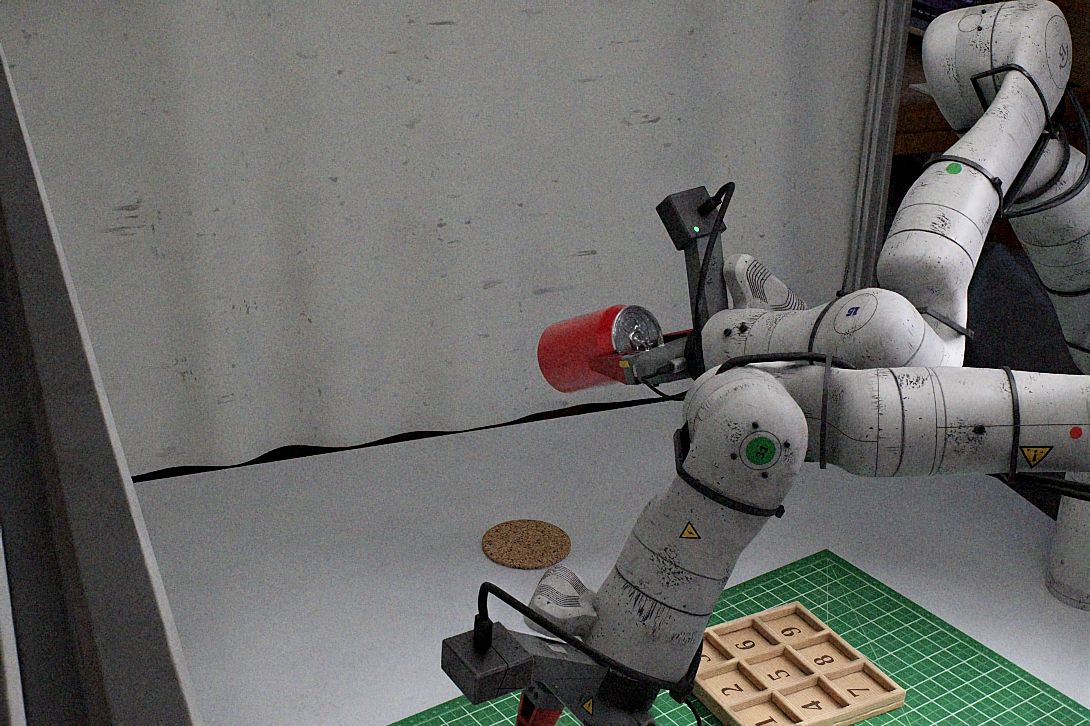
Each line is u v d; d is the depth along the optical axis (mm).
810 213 2045
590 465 1876
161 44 1627
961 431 937
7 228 312
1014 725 1423
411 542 1698
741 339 1192
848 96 1984
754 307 1236
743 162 1971
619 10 1810
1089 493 932
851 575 1656
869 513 1785
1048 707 1450
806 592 1622
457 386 1924
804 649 1512
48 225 314
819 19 1928
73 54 1612
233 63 1677
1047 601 1623
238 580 1618
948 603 1614
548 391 1999
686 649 967
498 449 1908
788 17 1898
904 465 947
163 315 1760
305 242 1786
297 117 1721
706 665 1483
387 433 1928
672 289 1999
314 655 1499
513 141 1834
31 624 196
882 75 1941
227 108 1690
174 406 1811
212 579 1619
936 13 4238
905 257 1123
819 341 1108
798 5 1900
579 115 1853
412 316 1878
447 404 1933
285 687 1450
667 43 1854
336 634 1532
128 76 1638
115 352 1755
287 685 1453
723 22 1888
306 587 1609
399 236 1829
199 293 1750
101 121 1650
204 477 1822
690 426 958
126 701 171
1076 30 3956
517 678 915
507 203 1860
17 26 1575
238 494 1787
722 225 1240
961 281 1125
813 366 980
